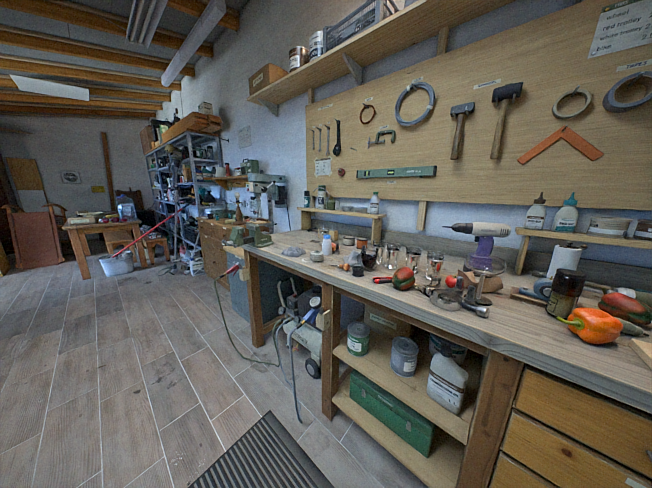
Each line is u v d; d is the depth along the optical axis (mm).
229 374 1376
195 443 1002
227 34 2255
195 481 871
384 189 1315
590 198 776
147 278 2812
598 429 435
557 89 783
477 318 574
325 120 1528
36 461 930
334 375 1056
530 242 939
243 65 2159
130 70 2857
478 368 906
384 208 1386
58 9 1669
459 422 694
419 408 737
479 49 907
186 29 2190
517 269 873
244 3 1942
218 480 874
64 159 4341
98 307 2122
